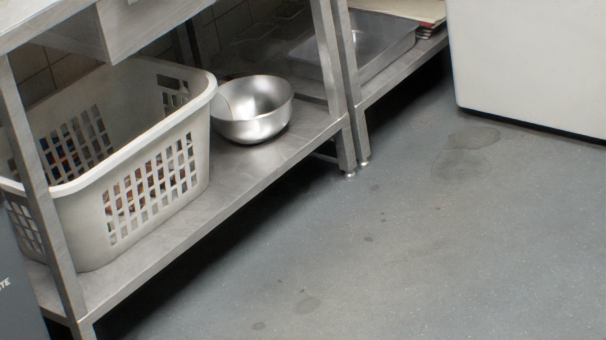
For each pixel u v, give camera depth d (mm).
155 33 2741
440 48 3655
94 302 2841
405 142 3594
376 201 3365
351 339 2904
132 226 3072
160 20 2744
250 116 3422
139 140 2872
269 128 3249
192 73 3126
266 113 3416
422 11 3715
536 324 2845
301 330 2960
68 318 2805
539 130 3533
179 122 2983
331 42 3262
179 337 3012
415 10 3728
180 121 2985
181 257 3291
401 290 3027
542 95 3416
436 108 3727
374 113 3761
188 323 3052
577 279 2955
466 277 3029
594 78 3279
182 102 3512
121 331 3068
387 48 3514
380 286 3053
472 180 3376
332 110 3367
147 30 2721
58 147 3280
